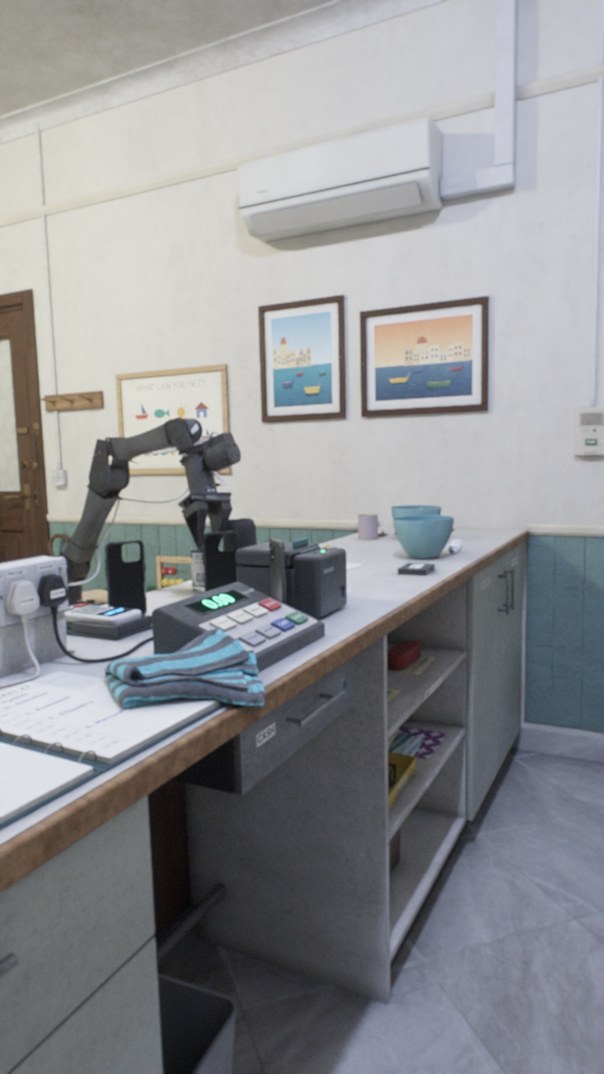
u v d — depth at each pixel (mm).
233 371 3396
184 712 877
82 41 3107
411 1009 1602
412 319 2962
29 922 651
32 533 4150
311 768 1634
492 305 2817
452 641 2168
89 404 3805
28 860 619
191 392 3510
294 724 1126
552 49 2611
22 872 614
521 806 2499
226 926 1807
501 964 1735
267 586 1421
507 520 2891
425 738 2104
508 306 2789
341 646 1211
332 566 1421
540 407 2780
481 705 2281
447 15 2763
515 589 2737
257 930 1763
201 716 884
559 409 2749
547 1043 1501
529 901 1973
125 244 3595
